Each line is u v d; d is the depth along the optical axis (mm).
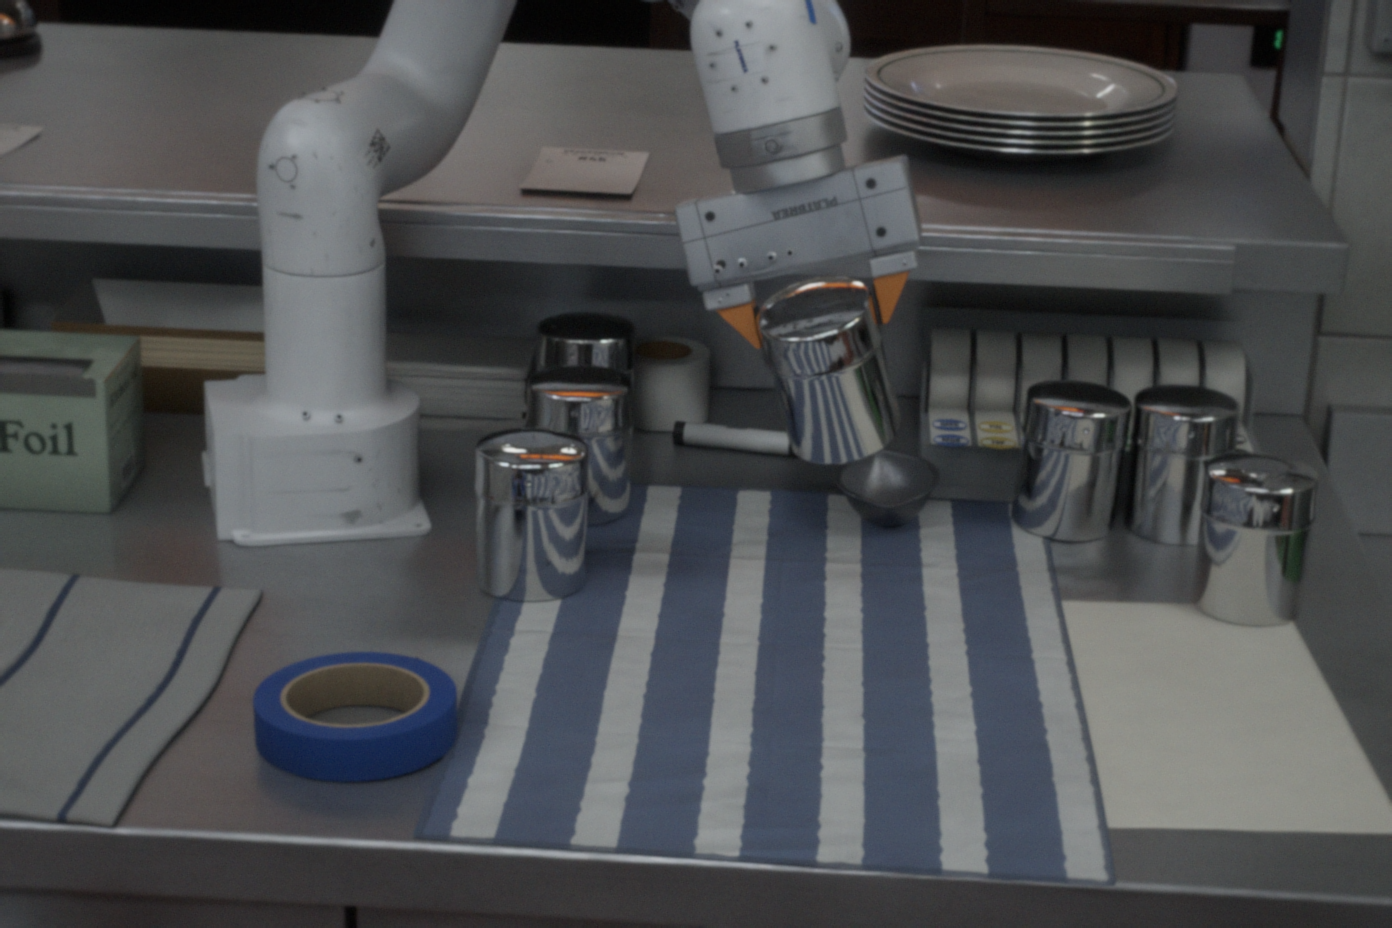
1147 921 1352
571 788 1422
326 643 1587
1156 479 1763
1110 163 1994
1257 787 1448
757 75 1521
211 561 1698
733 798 1417
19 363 1755
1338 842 1393
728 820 1394
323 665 1498
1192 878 1353
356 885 1371
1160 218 1850
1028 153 1933
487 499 1634
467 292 2029
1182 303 1999
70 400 1740
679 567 1708
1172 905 1347
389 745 1419
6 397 1741
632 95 2158
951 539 1769
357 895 1373
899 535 1773
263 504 1717
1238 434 1884
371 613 1630
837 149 1553
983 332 1934
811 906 1360
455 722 1464
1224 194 1918
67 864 1376
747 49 1519
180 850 1370
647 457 1899
